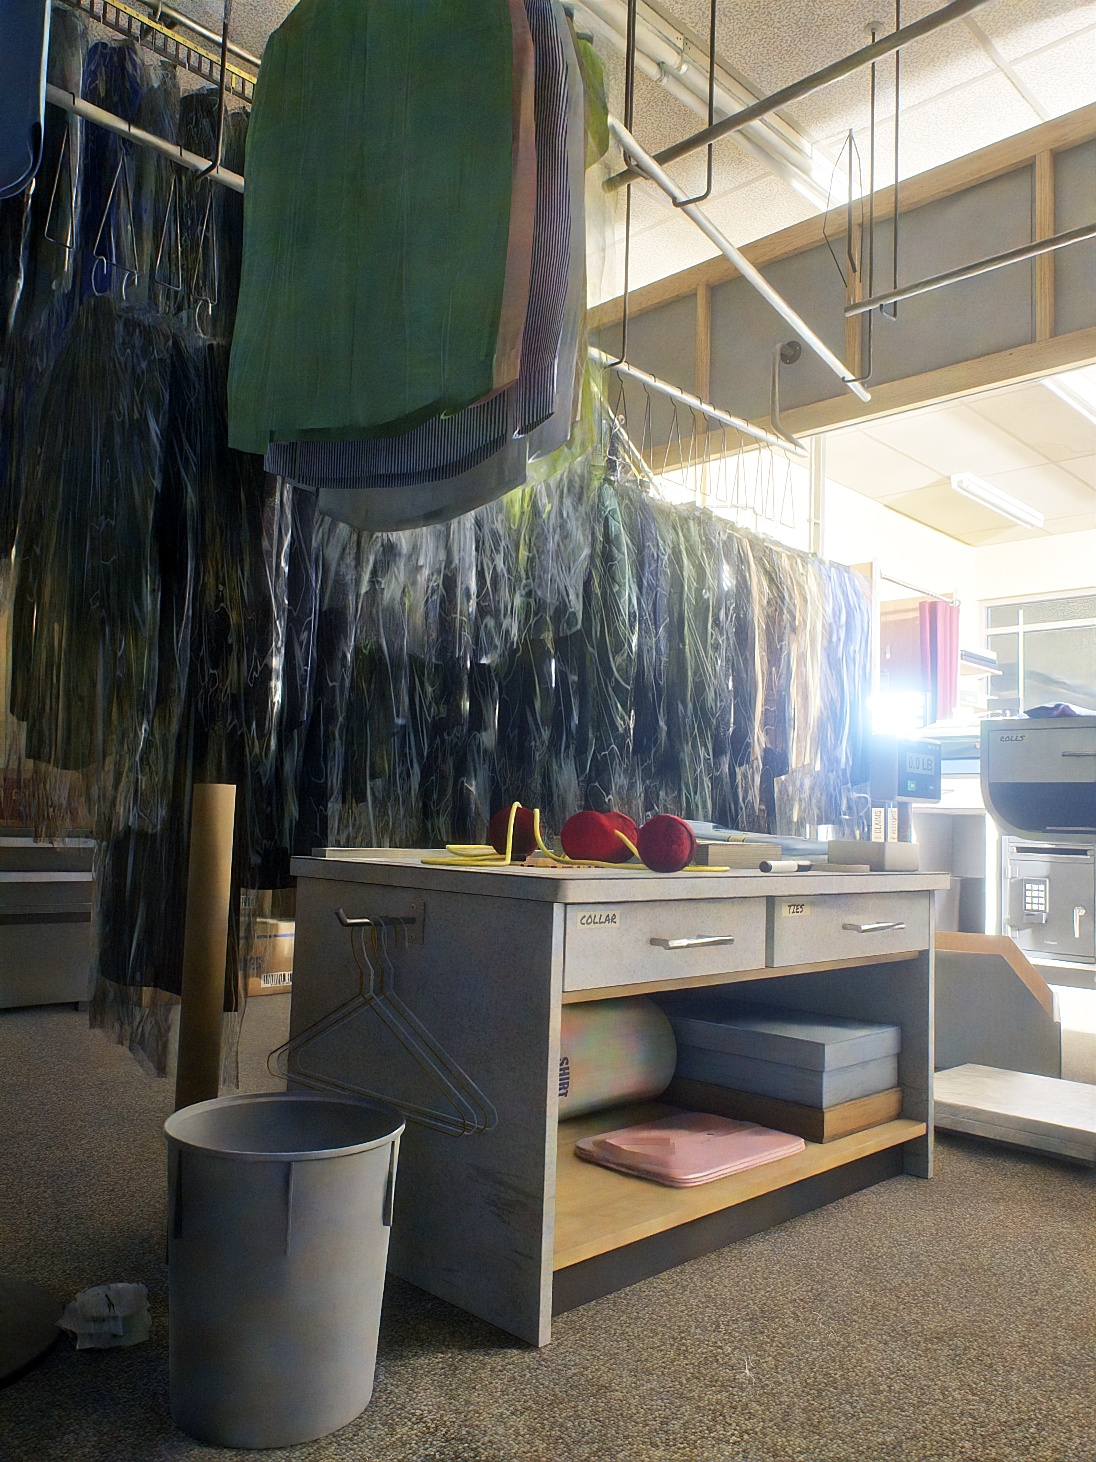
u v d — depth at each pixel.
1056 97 3.446
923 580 8.127
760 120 3.526
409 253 1.371
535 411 1.363
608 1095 1.818
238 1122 1.224
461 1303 1.330
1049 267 3.185
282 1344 1.026
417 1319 1.300
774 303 2.682
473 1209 1.329
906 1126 1.879
